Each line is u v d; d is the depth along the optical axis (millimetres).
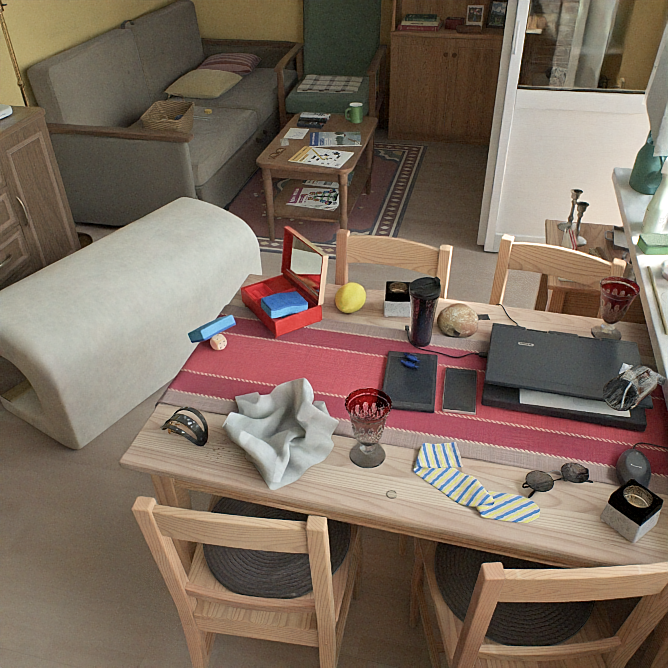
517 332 1553
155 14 4254
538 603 1345
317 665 1716
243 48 4810
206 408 1418
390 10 4523
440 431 1352
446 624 1326
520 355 1458
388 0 4489
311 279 1650
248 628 1366
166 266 2517
